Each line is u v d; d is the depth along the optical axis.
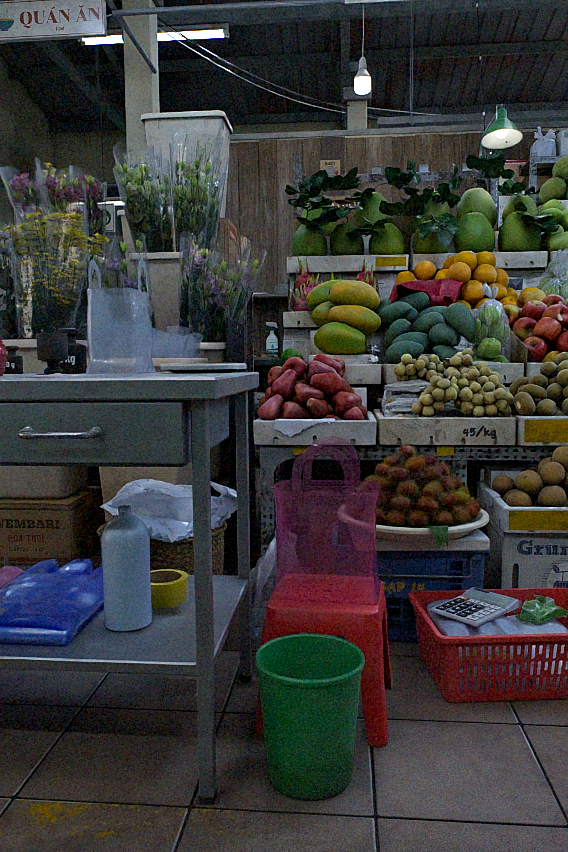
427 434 1.941
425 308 2.530
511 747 1.267
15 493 2.143
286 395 2.025
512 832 1.040
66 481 2.139
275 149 4.823
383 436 1.953
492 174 2.892
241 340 2.481
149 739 1.305
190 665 1.091
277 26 7.766
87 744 1.290
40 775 1.194
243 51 8.143
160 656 1.117
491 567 1.921
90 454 1.047
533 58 8.233
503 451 1.943
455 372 2.026
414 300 2.517
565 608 1.673
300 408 1.998
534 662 1.419
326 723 1.093
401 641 1.749
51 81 8.787
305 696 1.081
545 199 3.113
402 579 1.721
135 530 1.213
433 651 1.493
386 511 1.693
